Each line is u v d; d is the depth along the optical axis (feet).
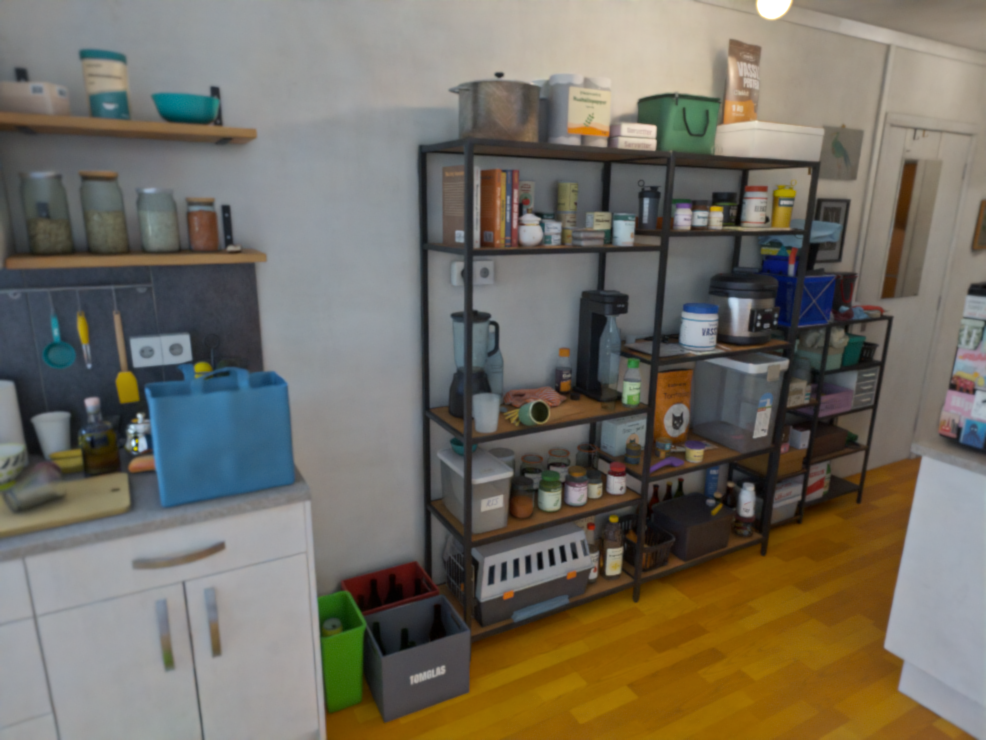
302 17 6.228
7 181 5.434
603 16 7.815
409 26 6.735
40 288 5.557
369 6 6.499
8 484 5.181
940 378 13.799
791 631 8.178
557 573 7.961
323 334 7.056
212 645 5.117
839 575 9.451
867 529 10.833
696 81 8.736
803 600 8.832
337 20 6.385
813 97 9.907
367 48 6.584
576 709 6.856
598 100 6.931
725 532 9.417
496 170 6.437
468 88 6.340
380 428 7.655
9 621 4.456
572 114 6.809
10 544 4.351
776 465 9.531
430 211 7.324
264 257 5.863
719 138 8.156
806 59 9.645
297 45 6.264
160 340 6.136
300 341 6.951
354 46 6.519
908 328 12.742
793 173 10.087
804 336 10.414
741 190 9.516
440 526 8.404
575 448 9.223
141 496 5.086
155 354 6.139
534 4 7.349
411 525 8.183
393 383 7.601
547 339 8.536
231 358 6.616
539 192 7.955
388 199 7.056
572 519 7.787
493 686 7.166
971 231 13.023
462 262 7.517
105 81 5.154
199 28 5.842
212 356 6.014
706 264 9.632
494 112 6.307
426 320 7.482
